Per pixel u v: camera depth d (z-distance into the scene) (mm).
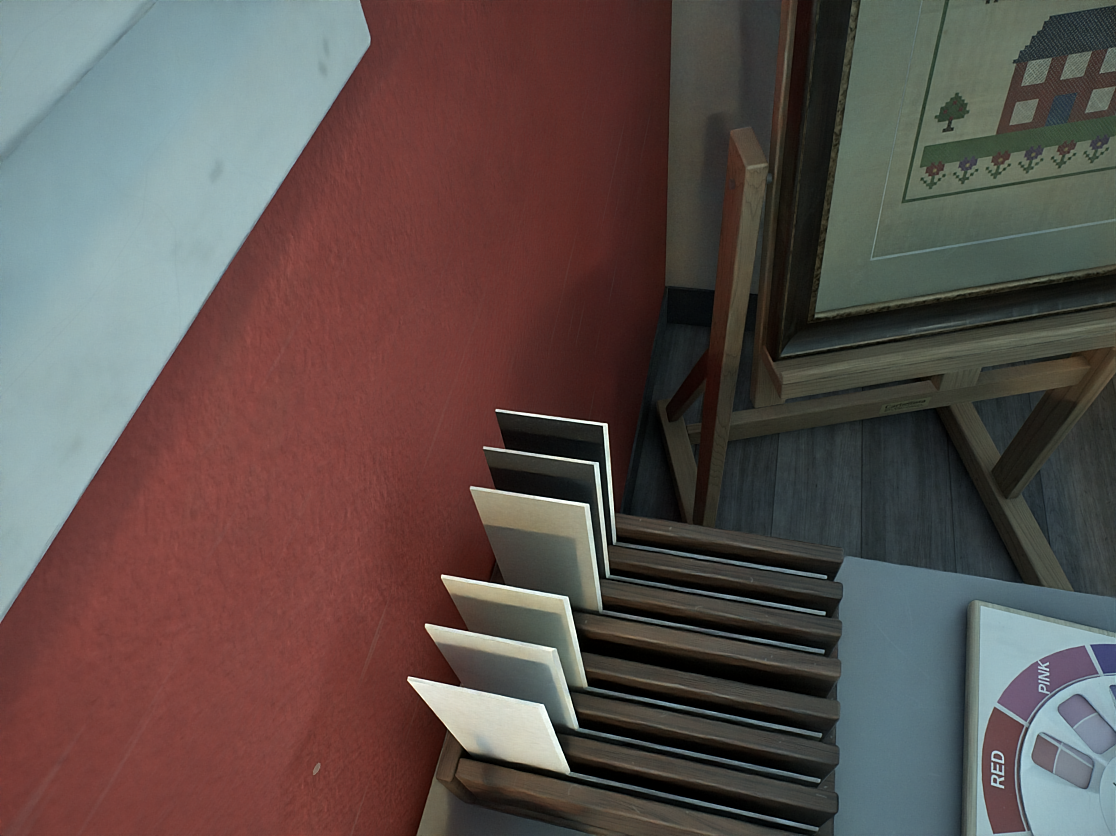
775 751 387
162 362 189
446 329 414
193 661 238
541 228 580
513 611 343
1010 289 805
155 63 175
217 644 249
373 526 355
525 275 553
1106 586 1294
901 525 1390
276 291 256
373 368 334
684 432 1473
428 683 303
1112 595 1285
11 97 126
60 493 165
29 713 181
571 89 616
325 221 281
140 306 180
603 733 405
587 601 434
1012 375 1069
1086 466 1423
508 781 390
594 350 877
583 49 638
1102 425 1468
